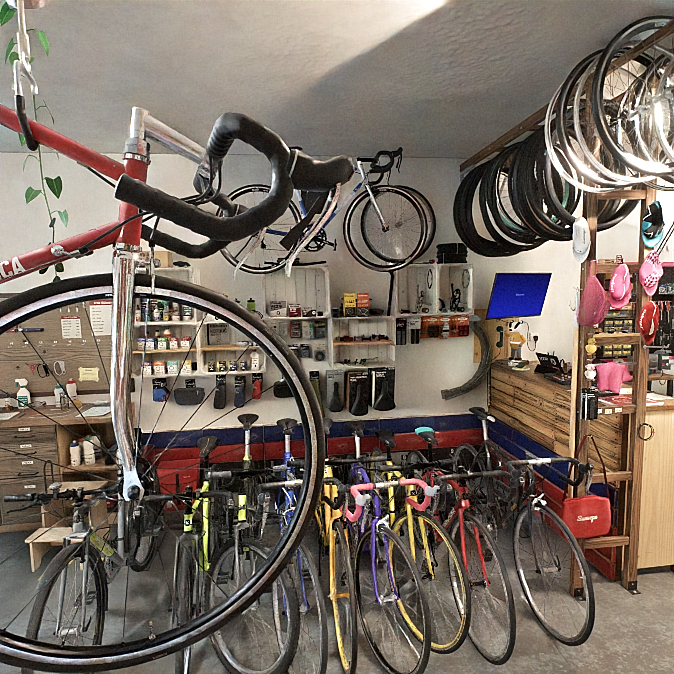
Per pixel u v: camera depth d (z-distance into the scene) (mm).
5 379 3741
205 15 1871
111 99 2666
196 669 2175
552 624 2412
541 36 2087
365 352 4118
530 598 2514
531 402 3567
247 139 544
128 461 680
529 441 3610
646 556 2771
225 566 2993
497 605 2568
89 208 3712
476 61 2311
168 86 2514
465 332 4047
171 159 3755
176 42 2073
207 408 4000
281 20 1924
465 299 4060
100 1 1765
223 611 812
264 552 2118
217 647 2205
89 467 3495
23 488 3398
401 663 2185
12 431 3347
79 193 3691
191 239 3839
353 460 2263
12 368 3739
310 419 835
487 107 2911
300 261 3974
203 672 2157
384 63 2311
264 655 2251
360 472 2787
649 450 2698
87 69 2302
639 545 2757
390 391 3974
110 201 3728
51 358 3770
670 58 2071
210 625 805
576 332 2464
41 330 3699
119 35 2003
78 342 3785
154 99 2682
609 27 2023
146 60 2226
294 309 3780
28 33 1966
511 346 4129
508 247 3349
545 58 2294
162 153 3726
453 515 2501
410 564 1990
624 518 2723
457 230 3762
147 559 3012
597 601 2578
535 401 3510
